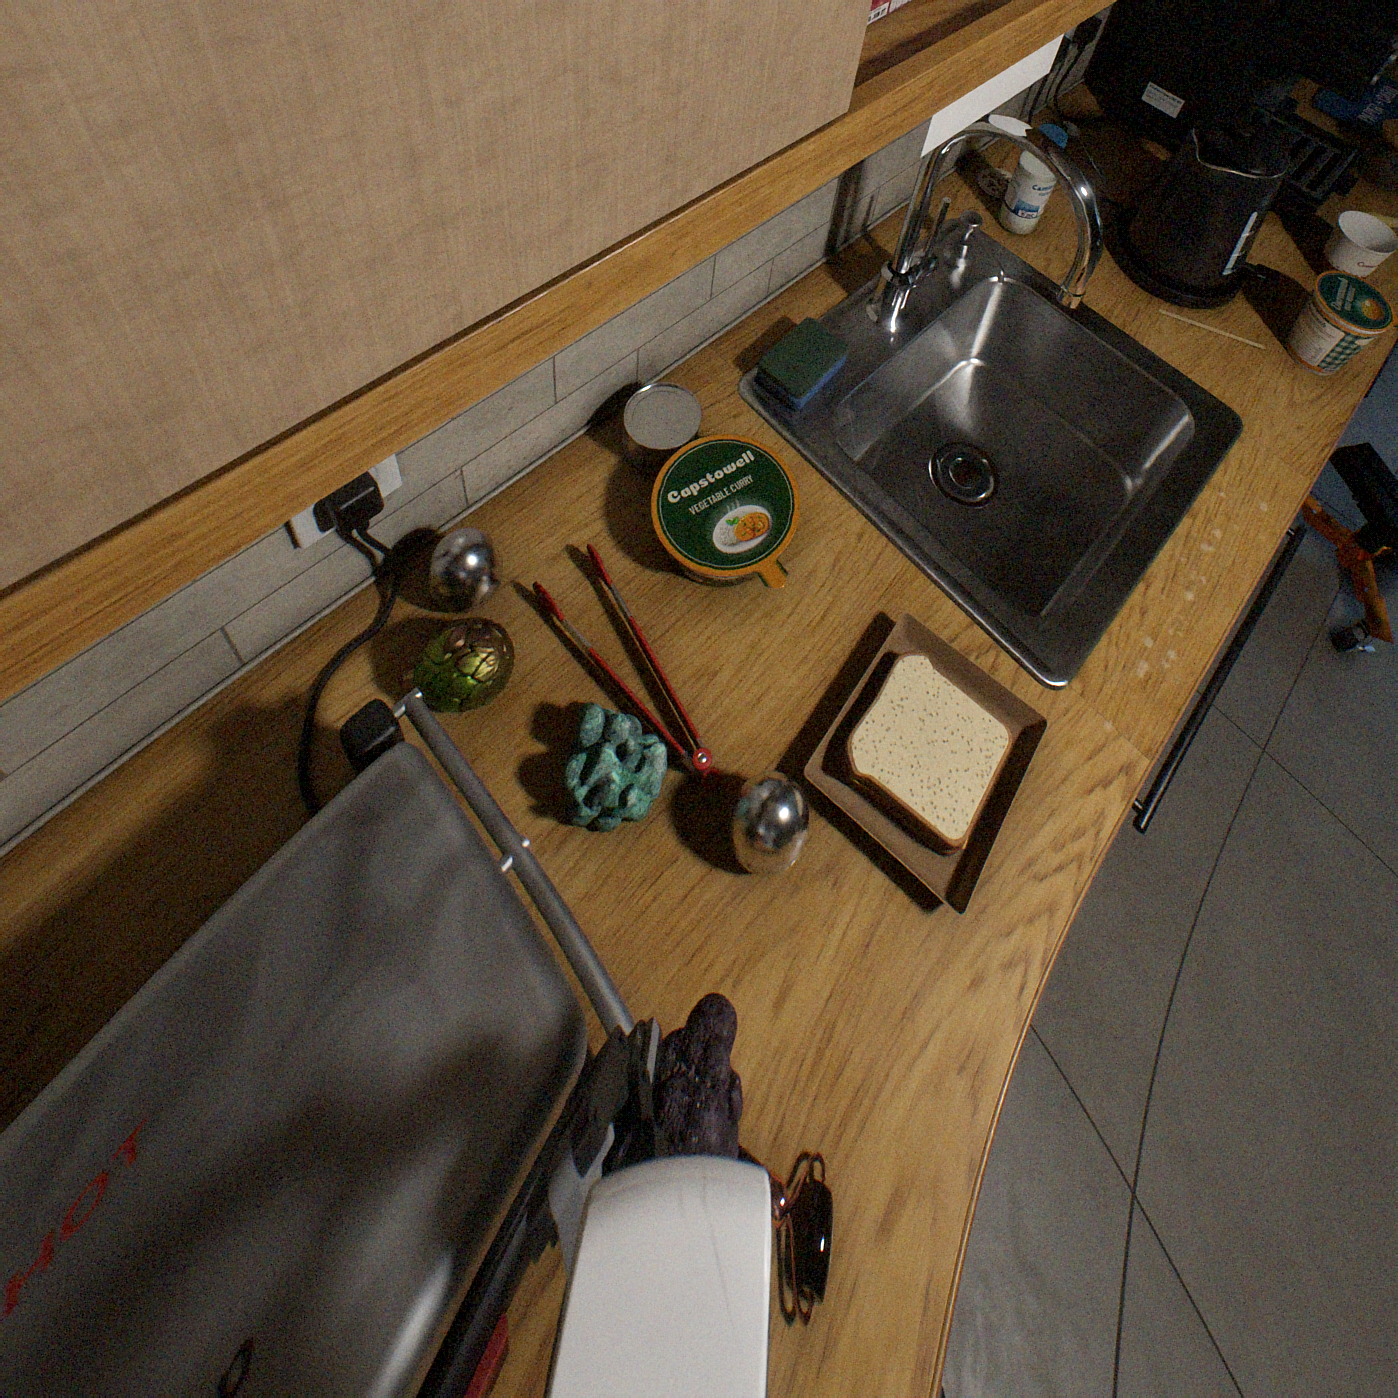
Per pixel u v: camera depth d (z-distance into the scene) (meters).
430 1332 0.528
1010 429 1.250
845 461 1.004
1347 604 1.962
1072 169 0.874
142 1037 0.567
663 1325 0.341
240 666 0.781
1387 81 1.763
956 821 0.746
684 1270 0.345
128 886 0.700
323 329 0.316
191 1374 0.523
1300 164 1.480
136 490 0.296
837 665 0.854
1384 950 1.570
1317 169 1.433
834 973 0.700
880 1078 0.673
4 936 0.691
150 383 0.278
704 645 0.850
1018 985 0.714
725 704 0.817
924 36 0.614
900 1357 0.626
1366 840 1.659
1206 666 0.904
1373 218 1.314
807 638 0.868
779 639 0.863
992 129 0.911
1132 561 0.970
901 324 1.149
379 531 0.821
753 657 0.848
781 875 0.734
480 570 0.804
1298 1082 1.454
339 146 0.281
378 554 0.838
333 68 0.266
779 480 0.922
